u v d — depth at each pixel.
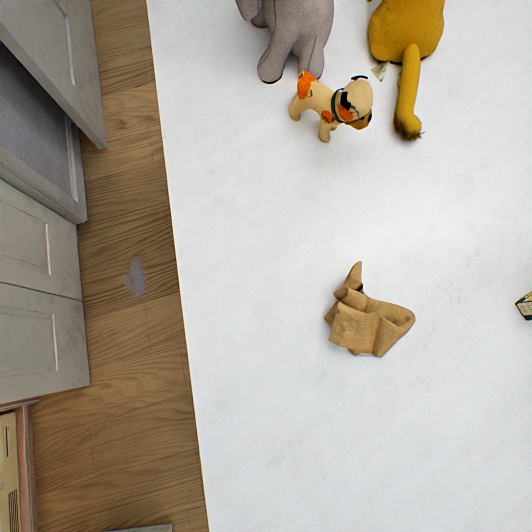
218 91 0.725
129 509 1.225
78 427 1.283
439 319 0.623
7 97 1.087
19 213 1.094
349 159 0.687
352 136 0.696
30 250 1.105
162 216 1.433
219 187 0.683
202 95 0.724
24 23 1.024
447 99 0.707
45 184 1.181
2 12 0.925
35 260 1.120
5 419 1.156
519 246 0.644
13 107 1.108
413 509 0.565
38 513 1.231
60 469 1.257
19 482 1.169
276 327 0.628
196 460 1.250
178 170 0.693
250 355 0.620
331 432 0.591
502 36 0.732
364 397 0.601
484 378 0.601
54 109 1.366
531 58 0.720
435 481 0.572
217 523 0.569
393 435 0.588
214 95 0.723
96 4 1.649
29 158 1.139
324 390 0.605
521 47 0.725
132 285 1.381
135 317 1.356
